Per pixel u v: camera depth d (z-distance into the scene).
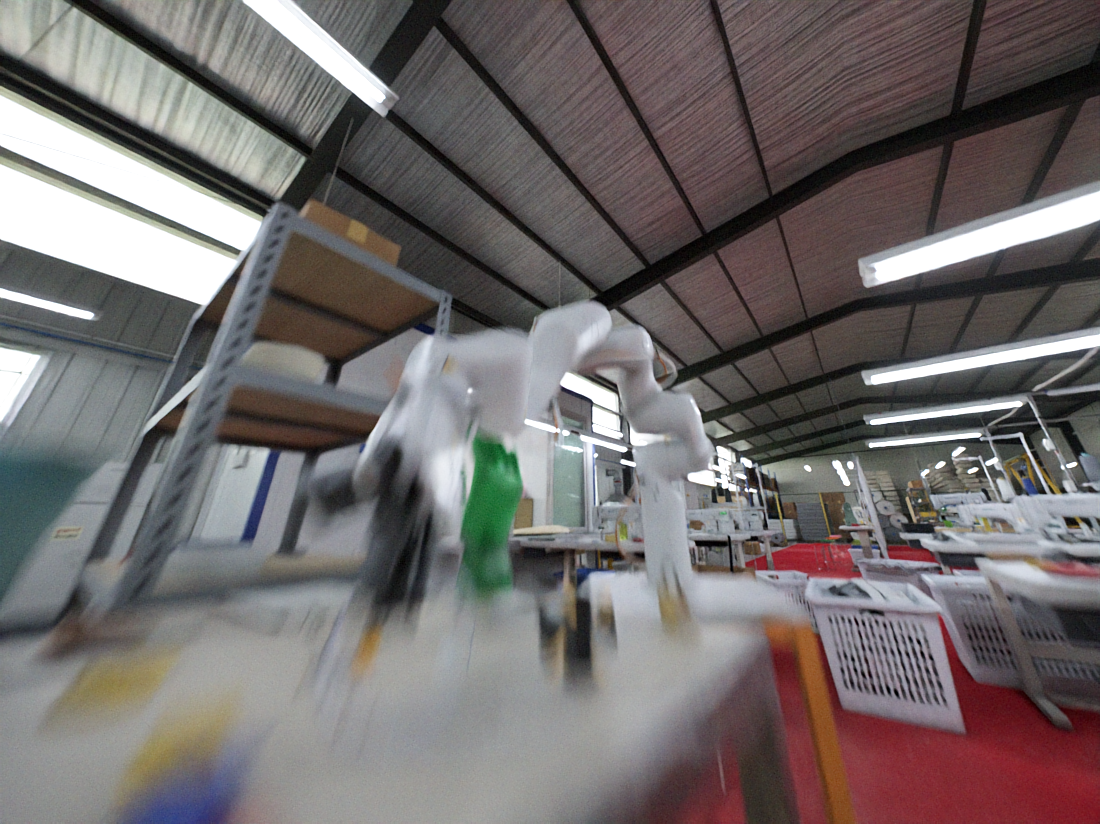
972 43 4.403
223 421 1.010
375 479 0.235
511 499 0.574
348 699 0.243
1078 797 1.251
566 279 7.876
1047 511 1.942
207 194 5.164
